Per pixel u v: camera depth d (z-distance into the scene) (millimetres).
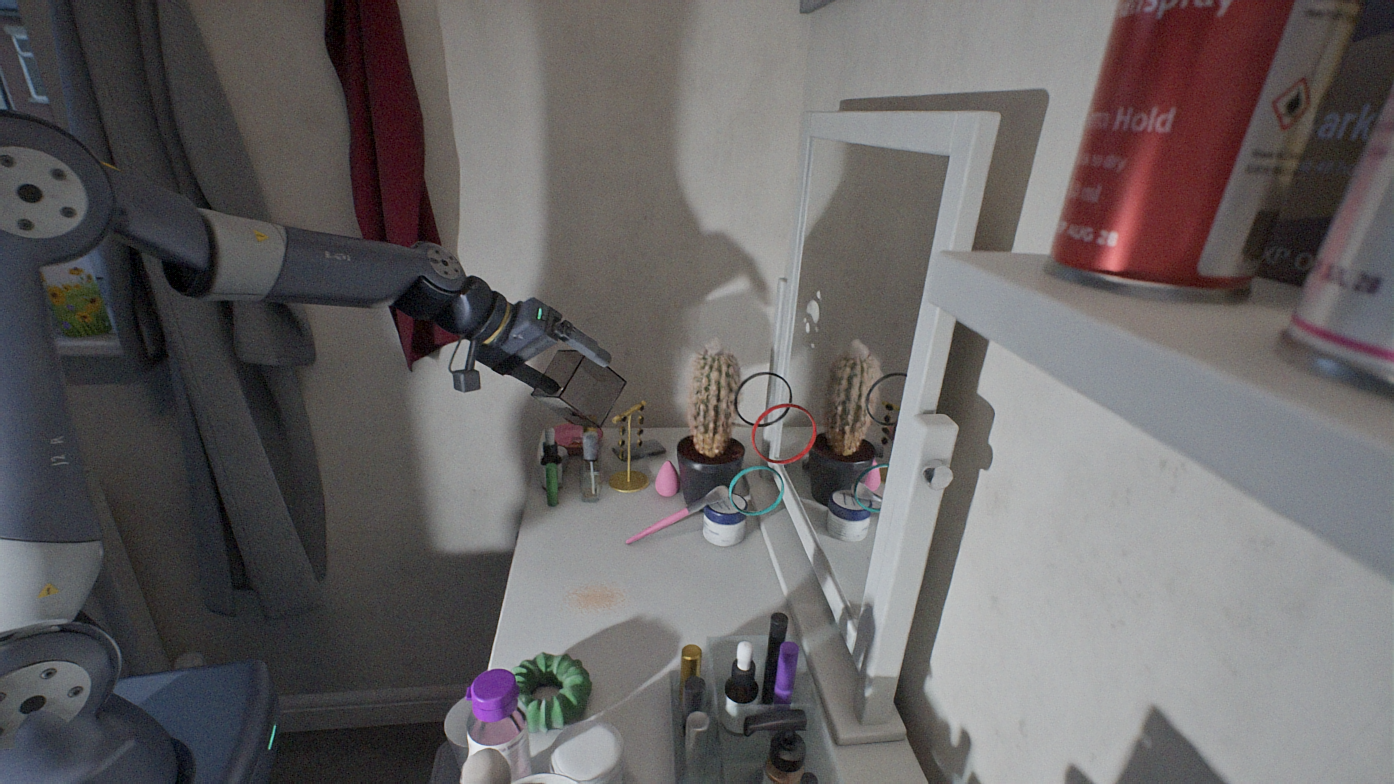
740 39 1012
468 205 1059
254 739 658
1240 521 319
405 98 908
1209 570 336
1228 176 149
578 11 967
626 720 640
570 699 623
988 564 536
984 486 541
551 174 1056
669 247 1132
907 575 559
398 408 1187
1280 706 301
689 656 618
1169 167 152
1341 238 112
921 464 512
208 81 870
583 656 711
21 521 454
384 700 1451
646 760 601
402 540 1303
